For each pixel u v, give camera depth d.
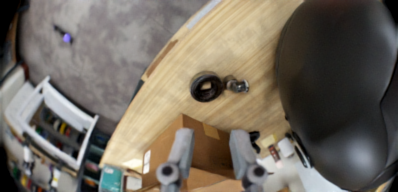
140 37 0.852
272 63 0.186
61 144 0.816
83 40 0.687
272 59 0.180
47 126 0.813
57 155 0.549
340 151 0.051
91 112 1.221
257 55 0.172
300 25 0.082
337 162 0.055
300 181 0.328
